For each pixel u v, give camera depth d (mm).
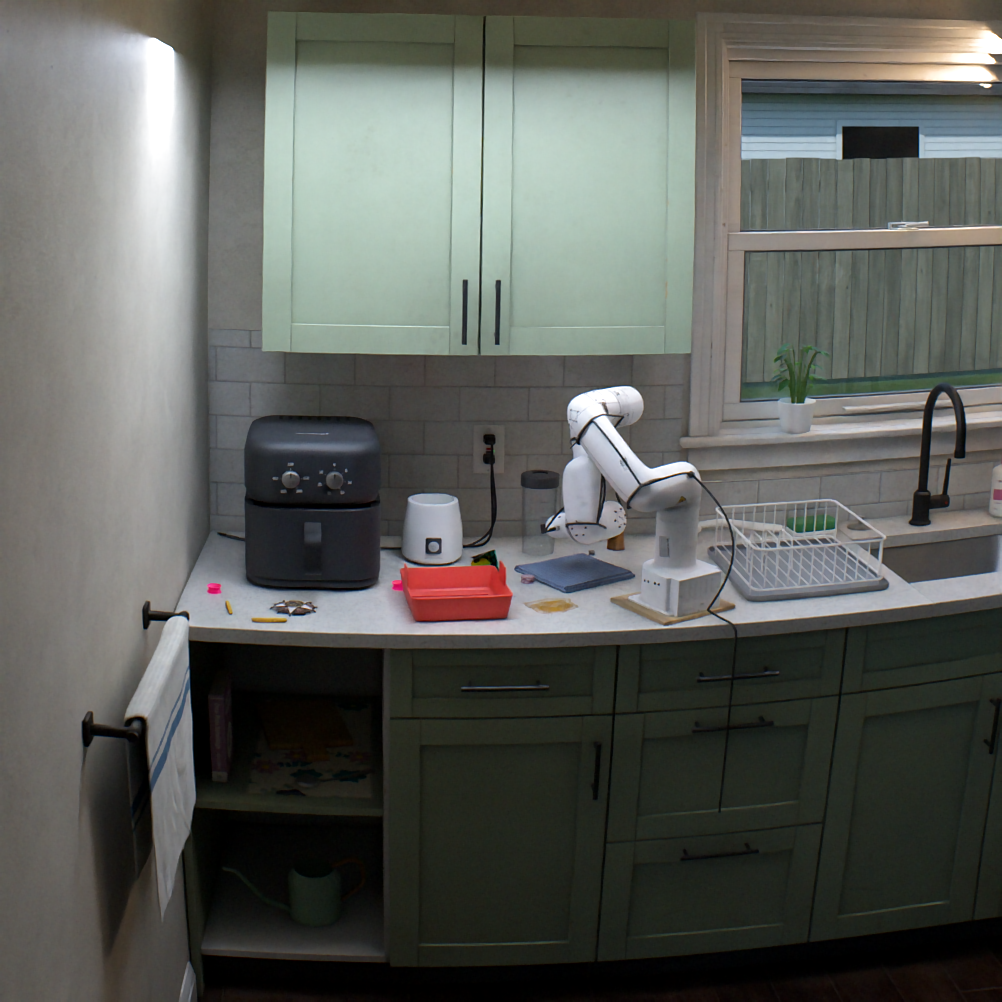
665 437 2812
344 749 2414
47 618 1330
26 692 1212
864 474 2821
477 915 2113
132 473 1891
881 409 2921
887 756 2174
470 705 2152
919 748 2178
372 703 2675
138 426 1955
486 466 2785
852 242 2955
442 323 2509
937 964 2128
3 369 1227
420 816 2132
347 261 2513
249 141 2847
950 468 2829
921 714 2185
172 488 2269
